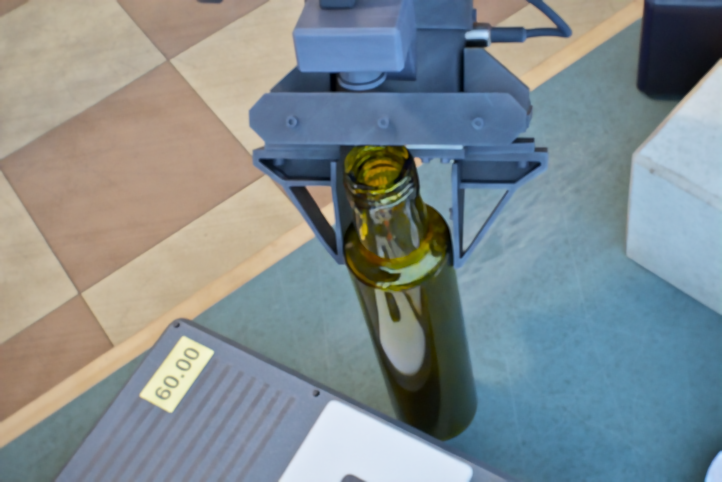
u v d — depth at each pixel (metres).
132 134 1.500
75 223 1.417
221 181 1.424
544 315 0.605
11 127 1.544
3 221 1.438
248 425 0.527
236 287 0.652
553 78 0.711
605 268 0.618
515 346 0.596
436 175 0.677
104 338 1.301
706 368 0.571
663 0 0.618
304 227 0.672
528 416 0.570
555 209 0.648
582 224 0.638
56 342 1.308
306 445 0.513
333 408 0.523
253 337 0.625
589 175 0.659
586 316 0.601
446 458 0.499
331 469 0.504
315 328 0.622
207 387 0.543
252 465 0.514
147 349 0.631
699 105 0.552
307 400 0.530
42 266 1.382
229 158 1.446
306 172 0.452
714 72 0.564
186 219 1.394
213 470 0.515
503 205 0.430
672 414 0.559
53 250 1.396
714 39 0.630
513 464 0.555
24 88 1.590
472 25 0.430
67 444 0.601
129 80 1.566
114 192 1.440
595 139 0.675
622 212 0.639
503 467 0.555
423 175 0.678
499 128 0.393
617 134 0.675
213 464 0.517
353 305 0.628
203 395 0.541
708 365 0.572
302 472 0.505
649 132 0.672
